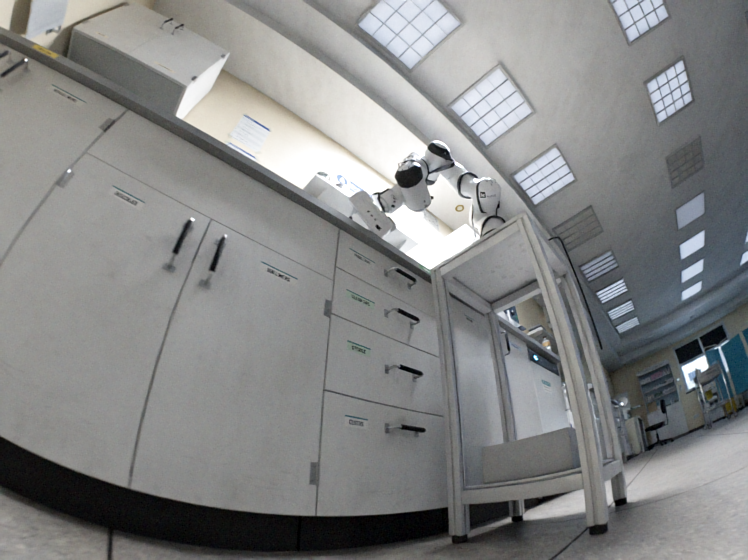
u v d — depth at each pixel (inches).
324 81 79.66
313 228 35.87
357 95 83.23
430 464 31.06
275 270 29.62
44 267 14.90
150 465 15.14
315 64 75.47
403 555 20.24
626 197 122.53
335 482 23.33
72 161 18.68
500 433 42.85
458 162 109.23
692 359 214.83
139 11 44.00
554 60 80.56
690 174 103.51
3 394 9.95
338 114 88.18
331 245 36.63
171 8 57.02
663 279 174.19
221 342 22.88
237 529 18.30
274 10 67.78
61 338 14.38
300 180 75.47
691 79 69.02
